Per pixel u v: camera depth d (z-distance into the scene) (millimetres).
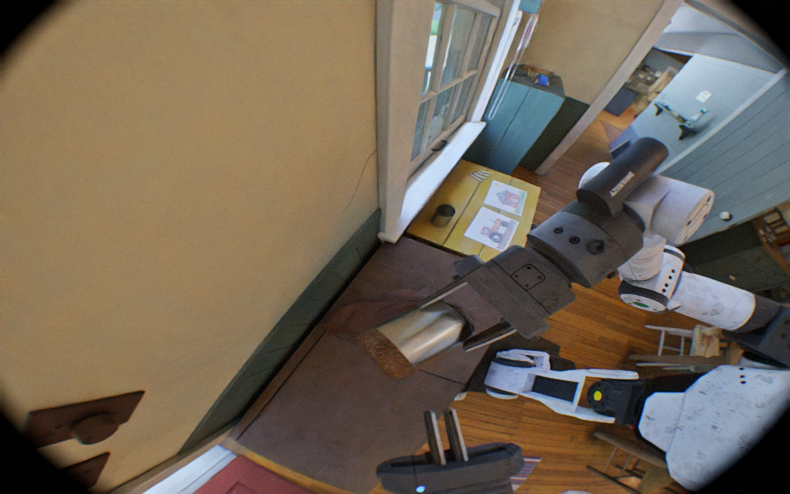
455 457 104
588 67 852
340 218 357
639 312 1196
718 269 1024
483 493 66
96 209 66
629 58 639
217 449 609
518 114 880
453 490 71
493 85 766
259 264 230
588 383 942
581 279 158
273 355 420
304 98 146
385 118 250
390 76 188
